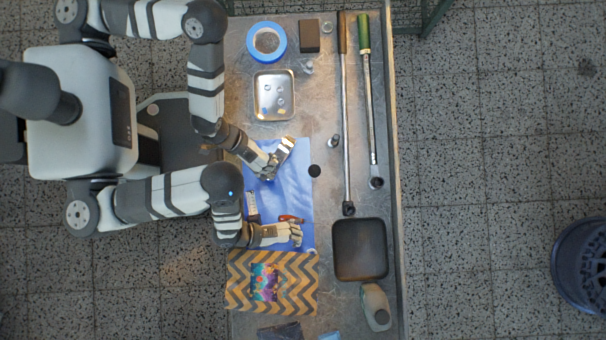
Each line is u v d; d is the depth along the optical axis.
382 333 1.533
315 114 1.562
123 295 2.390
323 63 1.569
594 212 2.406
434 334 2.381
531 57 2.439
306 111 1.563
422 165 2.416
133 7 1.051
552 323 2.383
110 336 2.382
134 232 2.403
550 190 2.410
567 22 2.446
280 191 1.551
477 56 2.439
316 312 1.536
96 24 1.083
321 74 1.568
